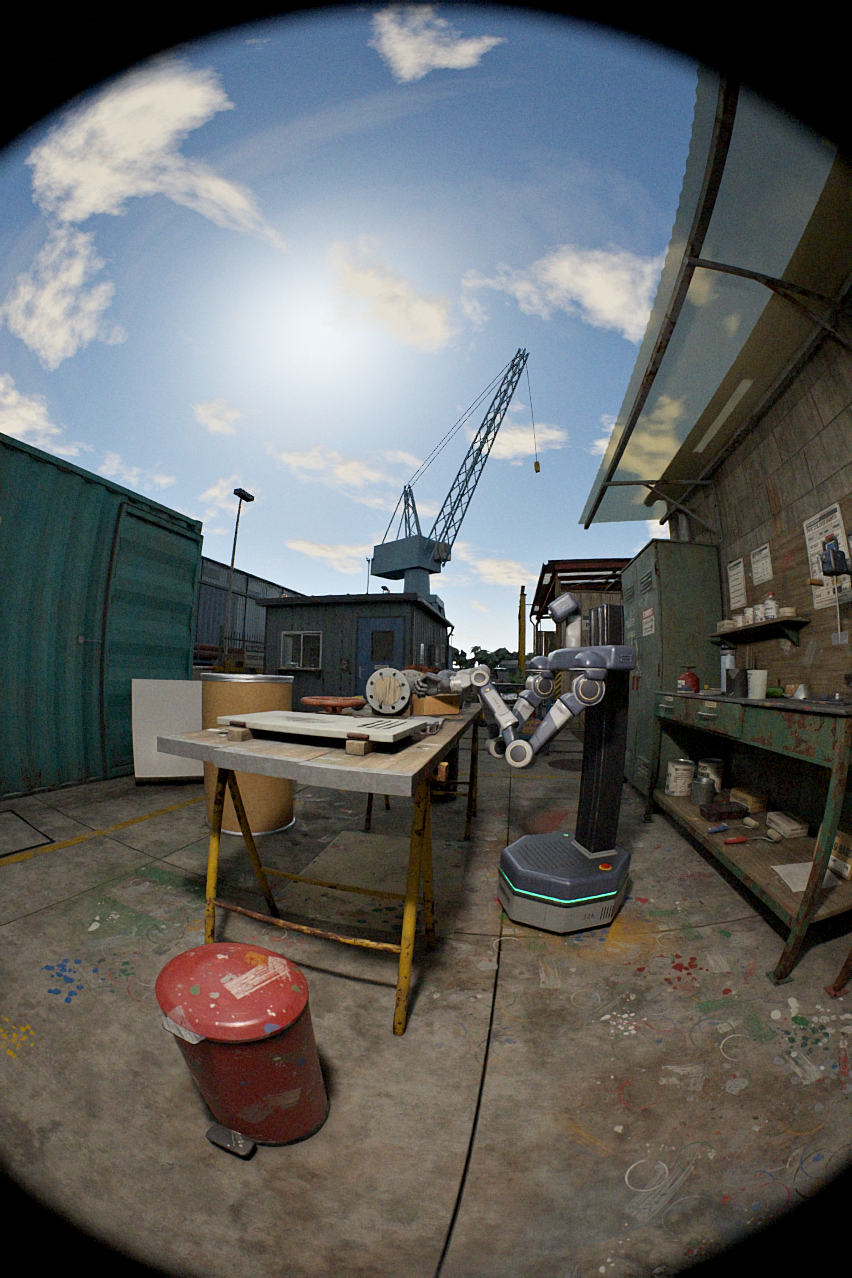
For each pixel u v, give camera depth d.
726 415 1.681
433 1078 0.634
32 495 1.913
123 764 2.906
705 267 0.694
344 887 1.210
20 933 0.732
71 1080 0.323
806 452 1.260
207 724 2.181
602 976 0.985
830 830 0.690
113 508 2.738
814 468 1.230
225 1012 0.423
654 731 2.417
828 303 0.557
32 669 2.094
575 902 1.238
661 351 1.242
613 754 1.440
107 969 0.783
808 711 0.887
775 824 1.400
